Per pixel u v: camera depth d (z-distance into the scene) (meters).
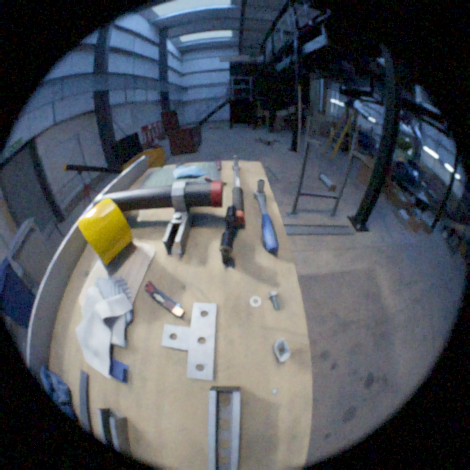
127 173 0.570
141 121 4.711
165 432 0.075
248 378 0.169
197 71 7.006
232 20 2.107
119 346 0.185
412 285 0.910
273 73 4.124
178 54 5.237
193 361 0.186
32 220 0.540
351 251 1.415
